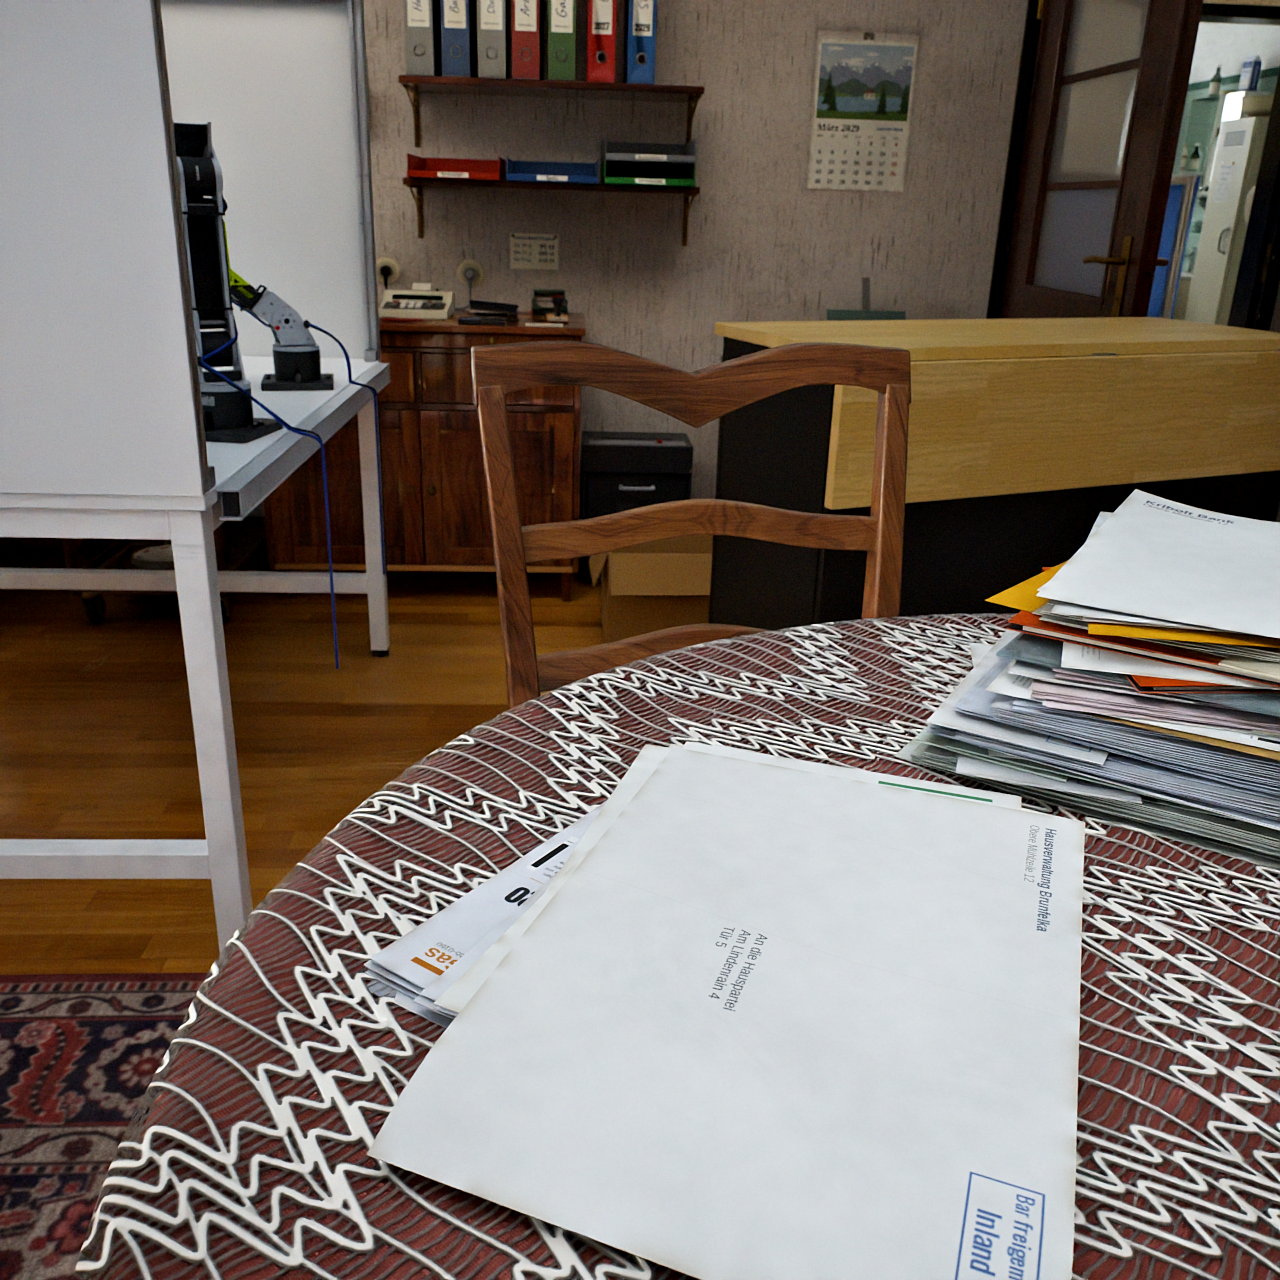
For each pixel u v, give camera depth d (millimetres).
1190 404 2267
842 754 791
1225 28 7163
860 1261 391
